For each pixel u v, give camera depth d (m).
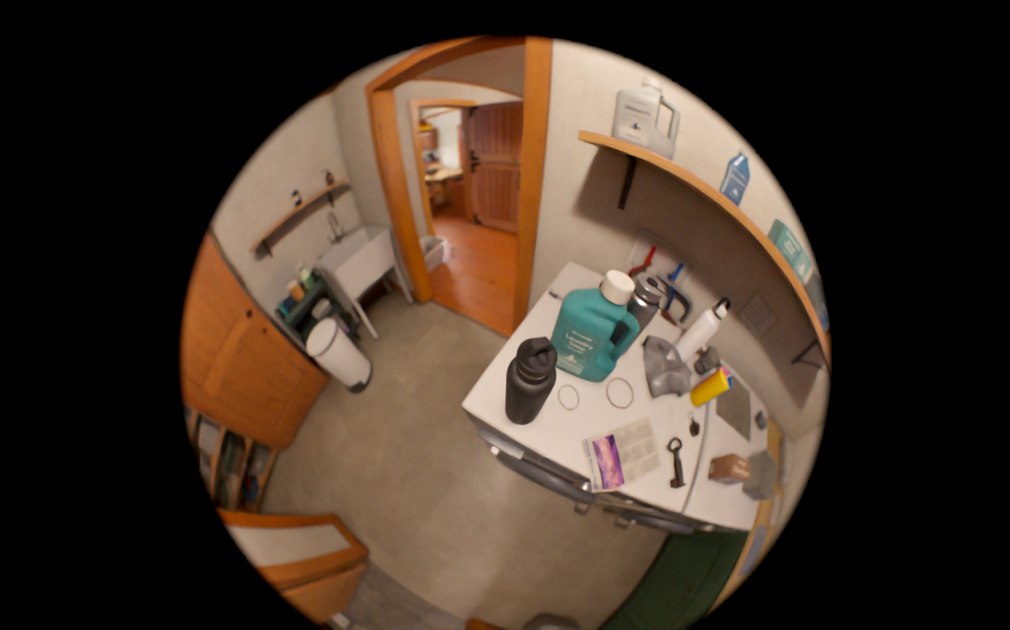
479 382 0.500
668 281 0.584
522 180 0.601
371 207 1.129
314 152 0.413
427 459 1.271
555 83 0.174
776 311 0.248
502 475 1.240
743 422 0.400
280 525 0.335
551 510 1.112
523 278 1.052
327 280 1.370
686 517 0.314
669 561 0.578
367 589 0.585
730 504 0.256
